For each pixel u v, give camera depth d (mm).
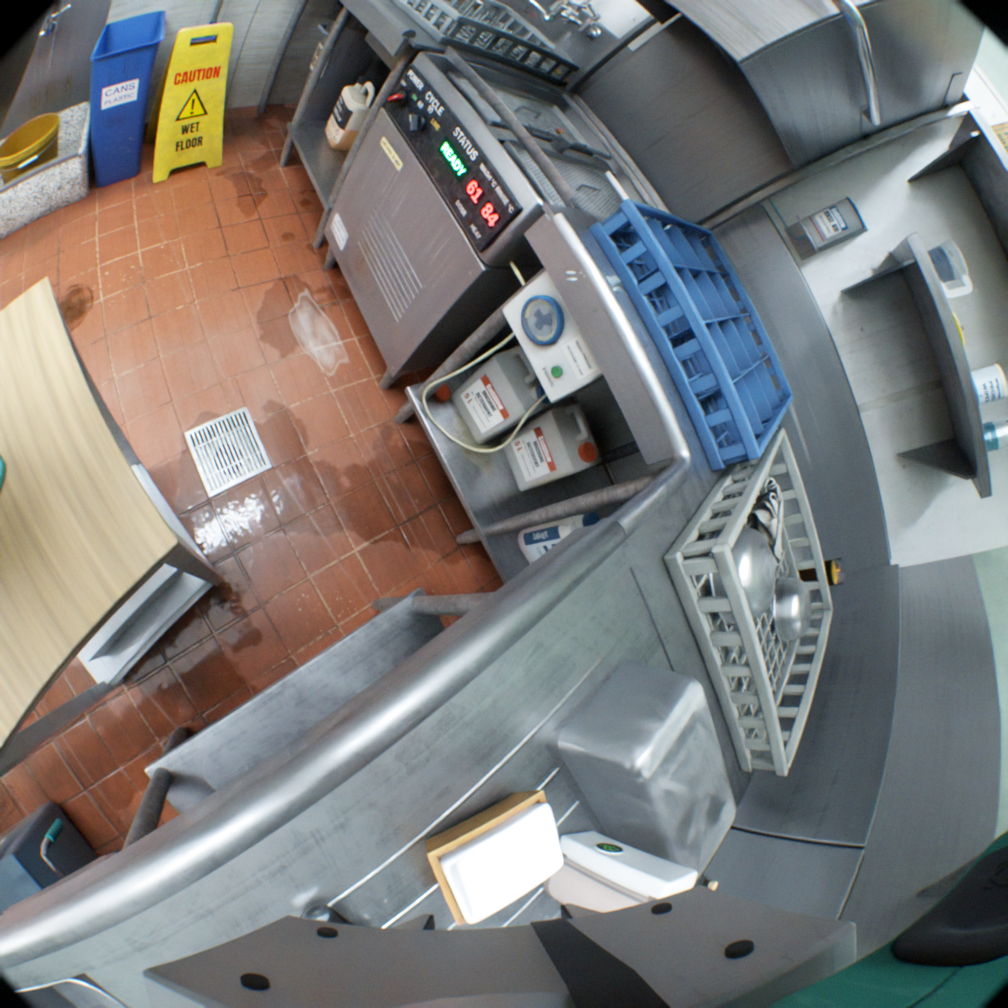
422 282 884
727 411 628
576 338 687
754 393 783
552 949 52
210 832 189
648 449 656
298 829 233
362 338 1274
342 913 229
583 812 396
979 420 454
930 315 513
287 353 1113
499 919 306
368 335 1291
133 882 131
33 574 196
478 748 343
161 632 699
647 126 810
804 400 966
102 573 244
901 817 363
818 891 344
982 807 232
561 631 418
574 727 398
